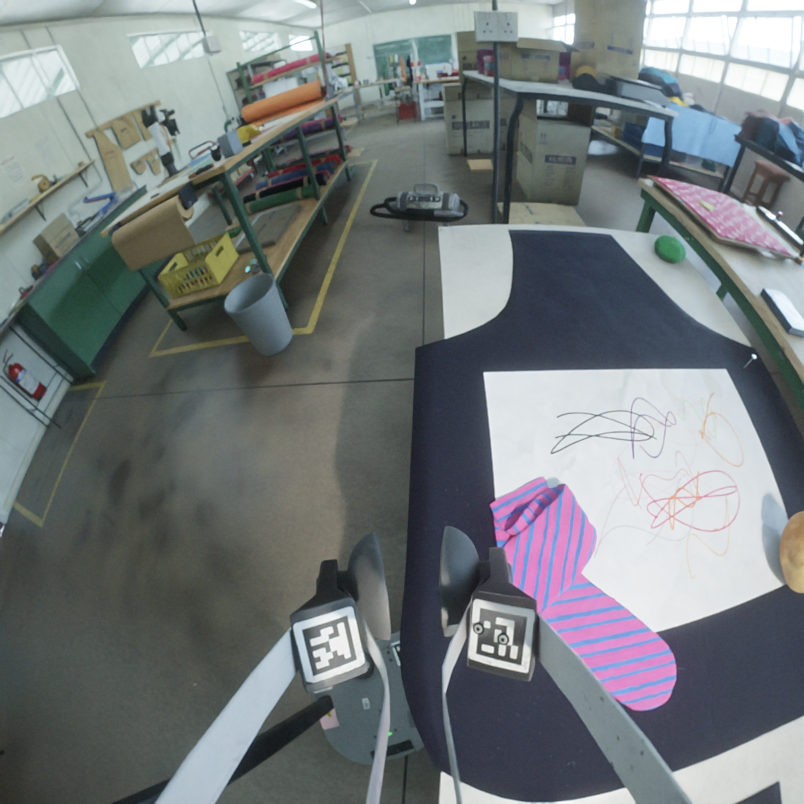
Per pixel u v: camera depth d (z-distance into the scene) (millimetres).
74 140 1589
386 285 1778
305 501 1126
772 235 416
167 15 2011
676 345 357
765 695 113
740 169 2146
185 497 1201
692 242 498
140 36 1838
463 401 365
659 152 2242
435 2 5621
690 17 1656
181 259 1854
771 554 181
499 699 195
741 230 426
